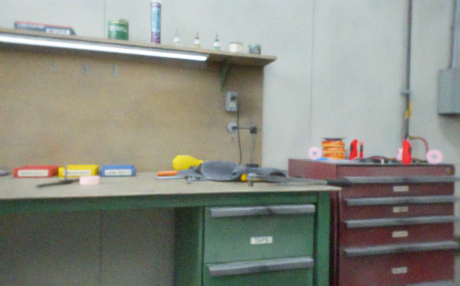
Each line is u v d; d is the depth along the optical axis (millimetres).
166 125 1819
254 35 1978
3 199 1002
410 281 1644
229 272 1167
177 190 1138
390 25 2251
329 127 2129
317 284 1296
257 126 1970
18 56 1618
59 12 1684
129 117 1764
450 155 2409
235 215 1171
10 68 1610
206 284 1179
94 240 1741
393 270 1613
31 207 1022
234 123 1743
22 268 1650
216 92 1897
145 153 1789
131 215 1791
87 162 1709
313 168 1718
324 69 2114
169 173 1556
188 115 1853
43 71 1649
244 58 1793
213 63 1890
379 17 2226
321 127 2113
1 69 1599
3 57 1601
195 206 1267
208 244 1180
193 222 1297
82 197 1062
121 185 1245
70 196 1016
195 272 1242
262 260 1239
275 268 1216
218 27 1916
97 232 1745
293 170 1919
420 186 1656
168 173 1554
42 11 1662
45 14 1666
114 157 1746
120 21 1623
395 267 1618
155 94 1801
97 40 1547
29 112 1634
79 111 1696
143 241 1811
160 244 1836
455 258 2429
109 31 1627
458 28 2413
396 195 1616
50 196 1000
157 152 1807
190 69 1853
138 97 1776
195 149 1866
